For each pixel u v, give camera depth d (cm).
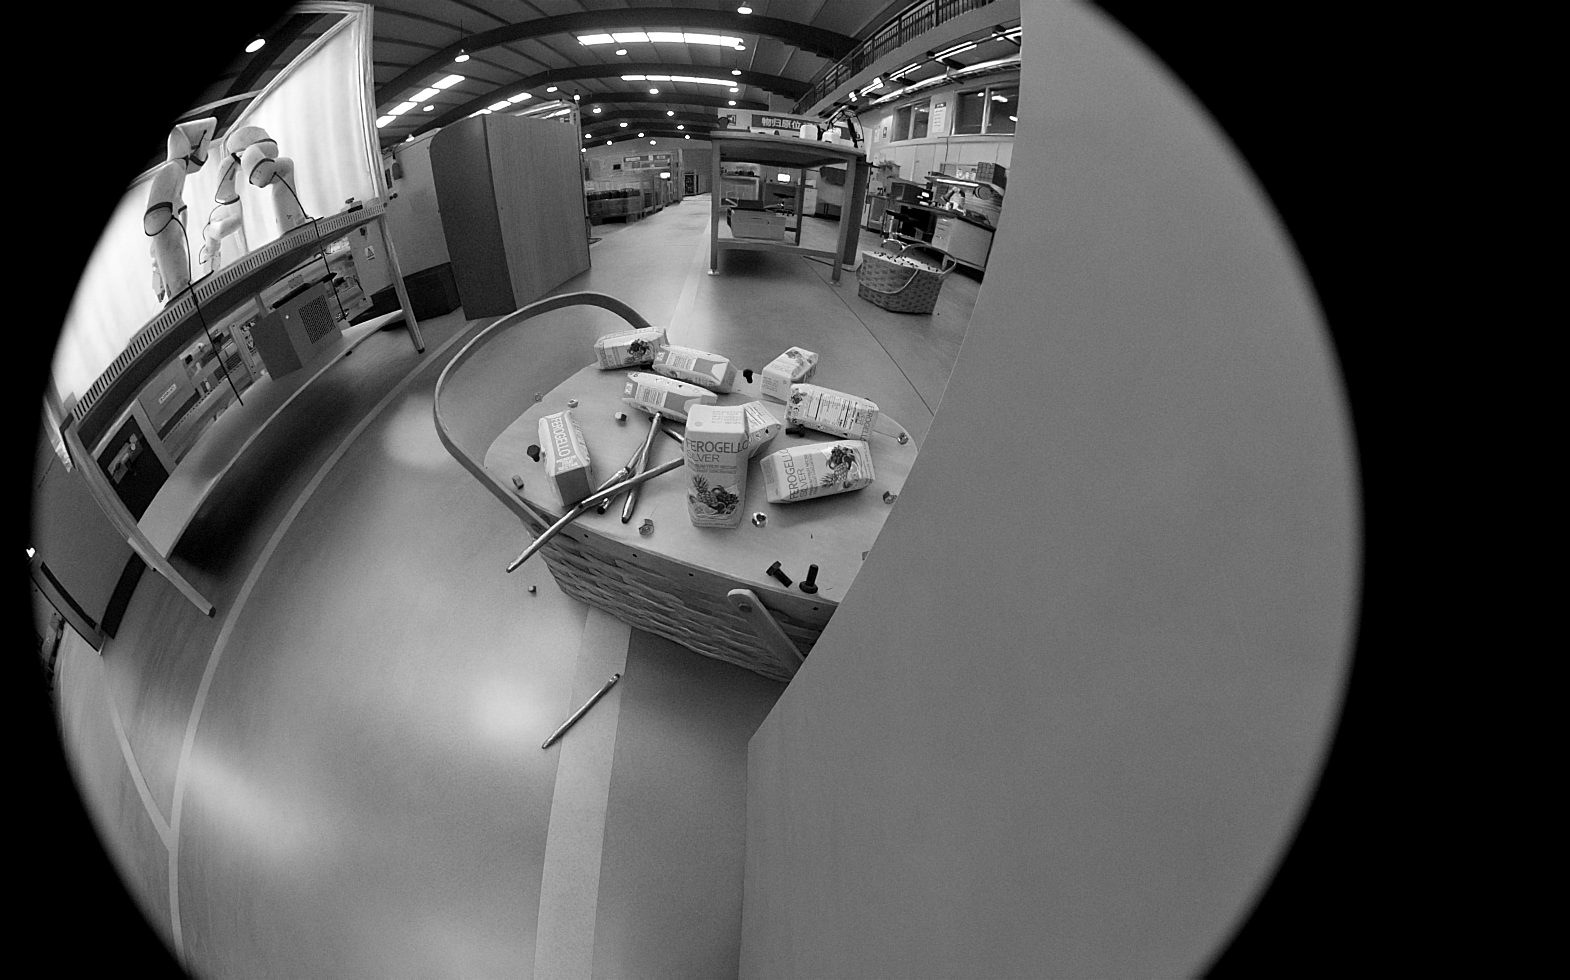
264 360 86.9
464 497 73.3
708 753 44.3
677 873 34.5
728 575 30.2
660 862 35.4
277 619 51.5
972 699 6.4
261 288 86.3
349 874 26.5
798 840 16.6
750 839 31.4
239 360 215.9
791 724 22.1
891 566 11.1
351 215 66.9
